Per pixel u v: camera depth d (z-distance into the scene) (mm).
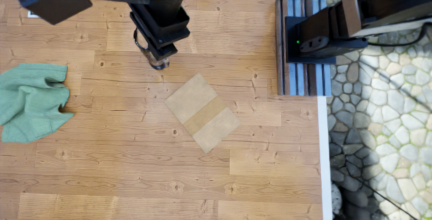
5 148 340
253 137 340
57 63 356
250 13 366
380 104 1158
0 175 335
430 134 1137
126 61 356
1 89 334
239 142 340
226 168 335
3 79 324
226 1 369
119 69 355
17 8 369
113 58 357
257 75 353
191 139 340
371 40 1204
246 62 356
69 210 328
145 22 160
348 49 253
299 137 340
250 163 336
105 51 359
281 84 336
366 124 1146
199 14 366
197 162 336
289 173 333
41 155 338
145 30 170
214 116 341
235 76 353
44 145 340
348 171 1120
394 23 181
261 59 356
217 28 363
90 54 358
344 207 1076
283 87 334
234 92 349
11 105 335
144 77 353
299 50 302
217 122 339
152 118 345
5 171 335
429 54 1190
